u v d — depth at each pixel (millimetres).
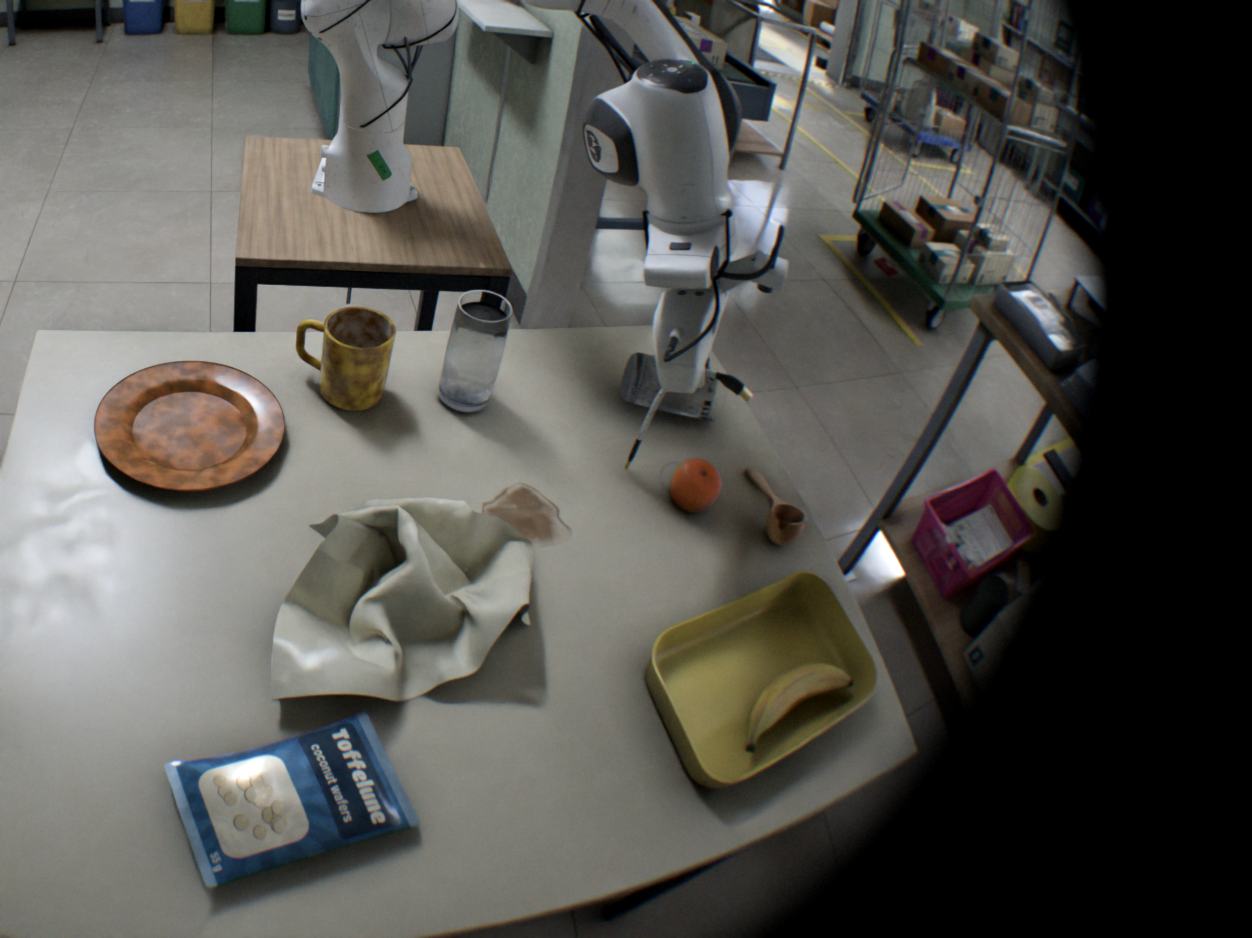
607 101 705
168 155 3264
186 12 4646
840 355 2137
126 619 688
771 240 2793
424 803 521
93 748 569
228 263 2589
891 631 1213
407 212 1373
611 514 782
